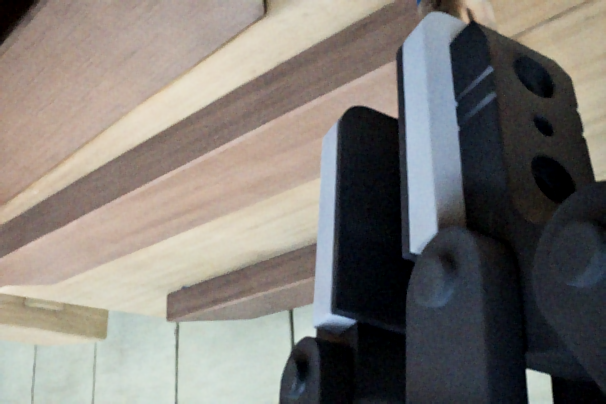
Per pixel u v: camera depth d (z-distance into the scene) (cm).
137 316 62.9
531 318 6.3
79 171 27.1
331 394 8.6
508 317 6.2
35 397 74.3
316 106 19.2
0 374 82.4
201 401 53.7
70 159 26.1
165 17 15.2
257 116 20.6
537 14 18.7
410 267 10.0
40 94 18.0
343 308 9.1
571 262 5.1
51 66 16.8
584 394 7.3
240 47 19.7
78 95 18.1
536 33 19.6
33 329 54.2
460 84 8.7
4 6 16.6
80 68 16.9
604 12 18.6
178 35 15.9
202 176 23.4
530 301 6.4
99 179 26.4
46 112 18.9
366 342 9.2
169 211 26.3
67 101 18.4
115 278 41.6
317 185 29.4
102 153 25.7
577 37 19.7
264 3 15.0
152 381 59.0
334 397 8.6
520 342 6.2
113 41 16.0
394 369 9.2
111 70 17.1
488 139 7.8
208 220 27.4
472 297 6.3
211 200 25.4
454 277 6.7
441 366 6.5
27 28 15.3
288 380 9.1
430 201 7.7
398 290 9.7
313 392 8.7
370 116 11.2
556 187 7.9
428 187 7.9
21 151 21.1
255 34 19.2
